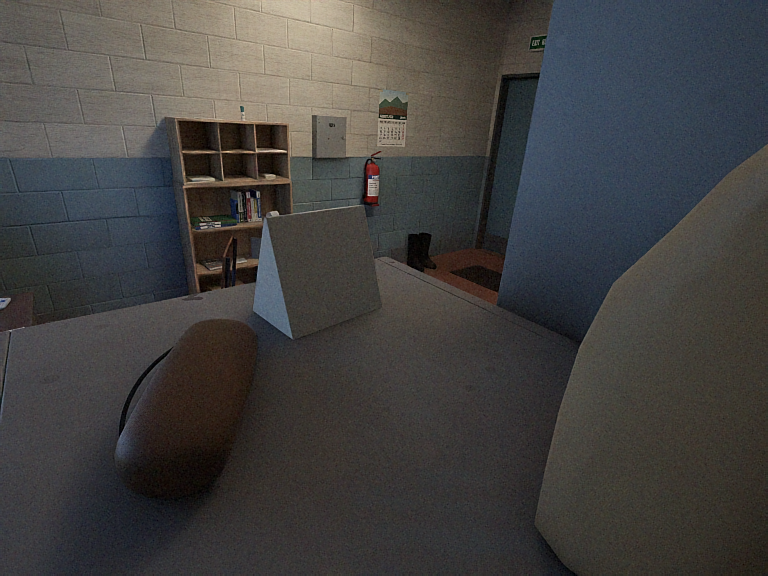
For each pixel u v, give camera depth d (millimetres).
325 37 3177
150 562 183
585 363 163
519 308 524
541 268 487
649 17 354
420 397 305
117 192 2667
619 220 407
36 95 2269
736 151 327
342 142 3497
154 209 2839
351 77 3438
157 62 2564
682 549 147
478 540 202
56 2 2194
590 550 175
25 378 299
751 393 122
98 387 294
